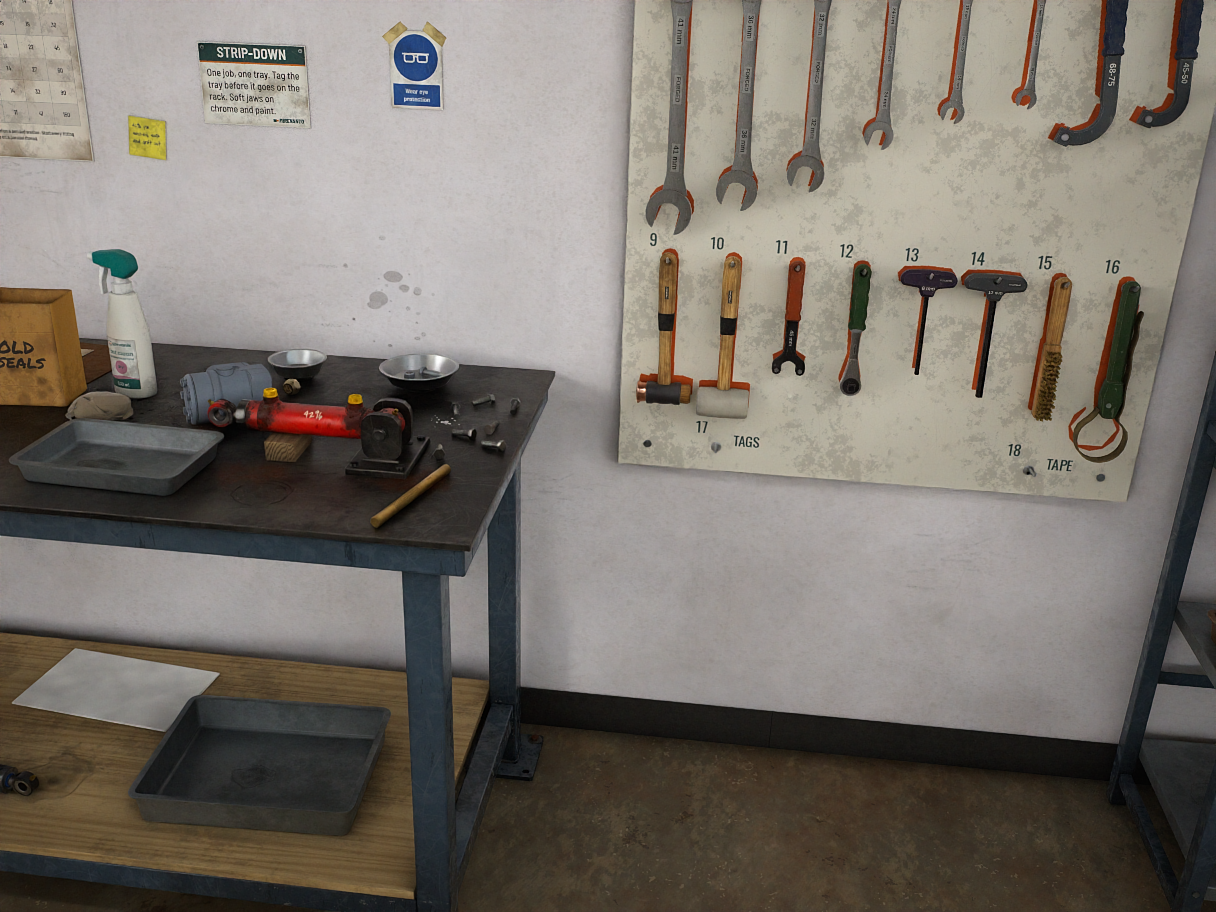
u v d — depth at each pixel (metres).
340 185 2.324
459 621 2.691
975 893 2.318
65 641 2.705
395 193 2.317
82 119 2.332
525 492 2.541
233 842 2.129
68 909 2.210
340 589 2.696
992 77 2.070
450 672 1.894
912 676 2.603
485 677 2.743
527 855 2.379
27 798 2.218
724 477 2.470
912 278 2.189
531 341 2.404
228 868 2.070
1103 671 2.541
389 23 2.191
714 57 2.113
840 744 2.692
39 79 2.310
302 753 2.359
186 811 2.147
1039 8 1.990
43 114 2.337
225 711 2.414
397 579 2.667
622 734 2.750
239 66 2.253
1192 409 2.293
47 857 2.108
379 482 1.866
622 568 2.585
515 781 2.586
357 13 2.191
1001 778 2.643
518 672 2.568
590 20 2.146
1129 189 2.115
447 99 2.233
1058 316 2.183
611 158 2.239
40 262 2.467
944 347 2.270
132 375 2.139
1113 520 2.403
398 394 2.221
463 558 1.710
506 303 2.378
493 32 2.175
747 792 2.575
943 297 2.232
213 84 2.273
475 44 2.187
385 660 2.758
